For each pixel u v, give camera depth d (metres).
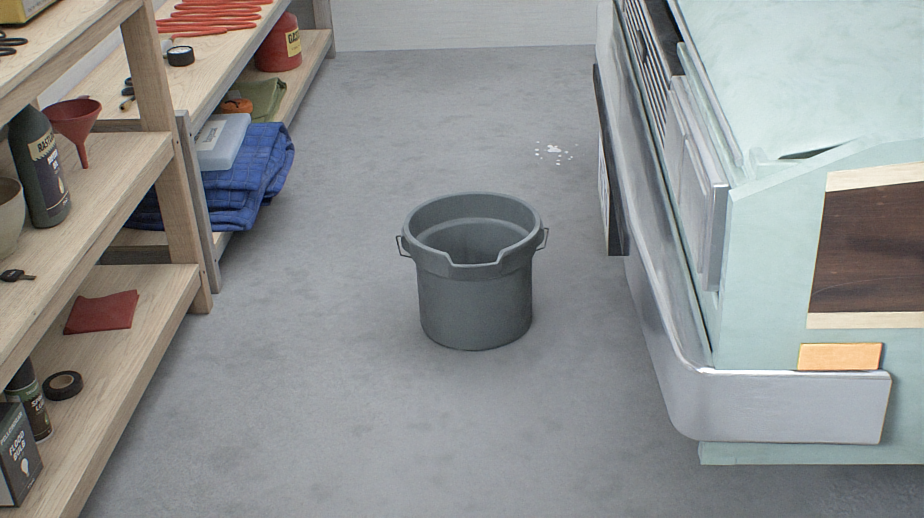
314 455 1.948
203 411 2.083
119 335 2.090
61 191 1.810
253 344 2.287
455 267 2.053
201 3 3.090
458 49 4.034
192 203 2.298
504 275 2.133
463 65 3.865
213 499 1.855
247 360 2.234
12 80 1.507
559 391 2.086
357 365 2.198
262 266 2.594
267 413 2.068
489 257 2.381
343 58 4.003
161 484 1.897
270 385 2.150
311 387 2.137
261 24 2.914
